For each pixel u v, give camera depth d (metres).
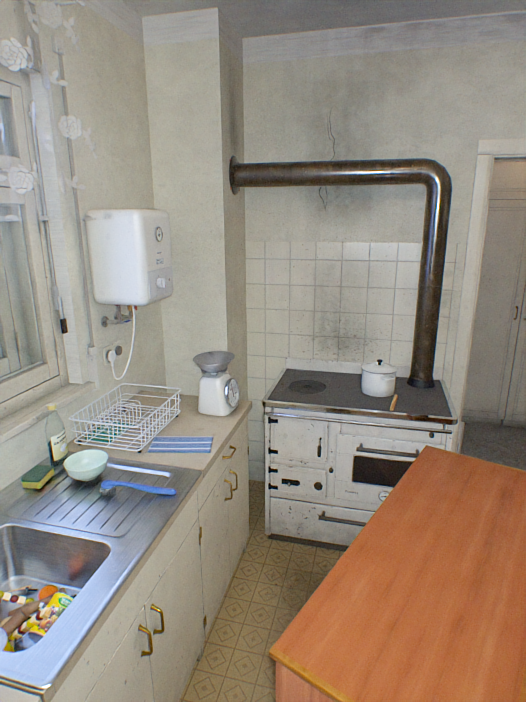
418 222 2.404
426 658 1.005
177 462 1.638
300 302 2.675
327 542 2.437
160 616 1.316
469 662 0.995
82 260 1.783
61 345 1.807
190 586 1.612
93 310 1.901
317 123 2.395
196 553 1.650
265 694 1.696
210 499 1.763
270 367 2.836
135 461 1.634
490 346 3.682
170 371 2.593
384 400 2.260
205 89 2.128
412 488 1.642
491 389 3.773
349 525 2.327
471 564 1.279
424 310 2.321
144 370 2.360
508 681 0.952
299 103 2.390
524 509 1.518
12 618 1.105
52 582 1.309
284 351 2.784
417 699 0.919
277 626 1.983
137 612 1.234
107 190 1.940
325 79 2.328
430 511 1.513
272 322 2.752
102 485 1.437
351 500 2.298
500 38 2.099
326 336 2.692
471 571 1.254
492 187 3.372
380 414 2.110
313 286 2.630
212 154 2.202
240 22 2.177
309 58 2.320
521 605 1.141
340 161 2.235
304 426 2.233
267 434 2.314
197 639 1.719
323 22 2.181
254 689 1.715
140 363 2.314
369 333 2.623
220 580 1.958
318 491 2.313
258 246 2.646
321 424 2.207
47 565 1.303
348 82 2.306
